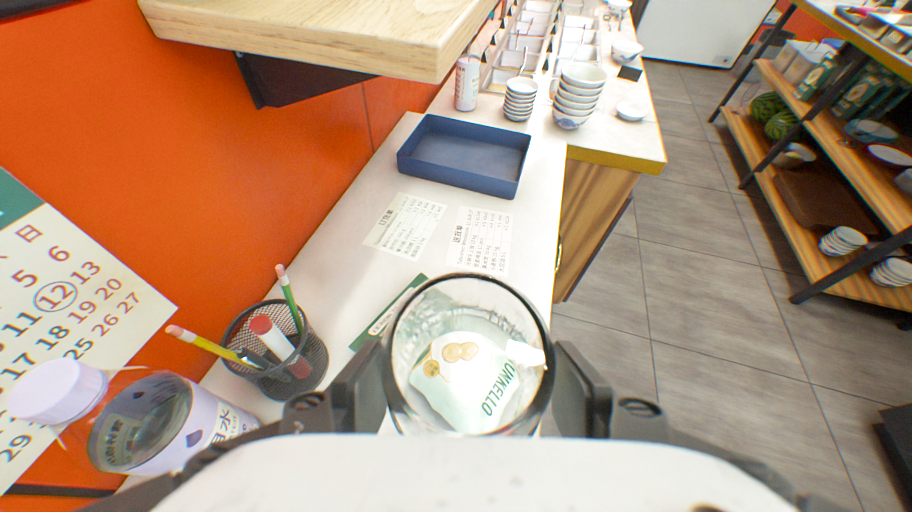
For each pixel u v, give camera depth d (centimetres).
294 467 5.3
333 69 31.8
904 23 146.4
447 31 21.5
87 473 28.9
